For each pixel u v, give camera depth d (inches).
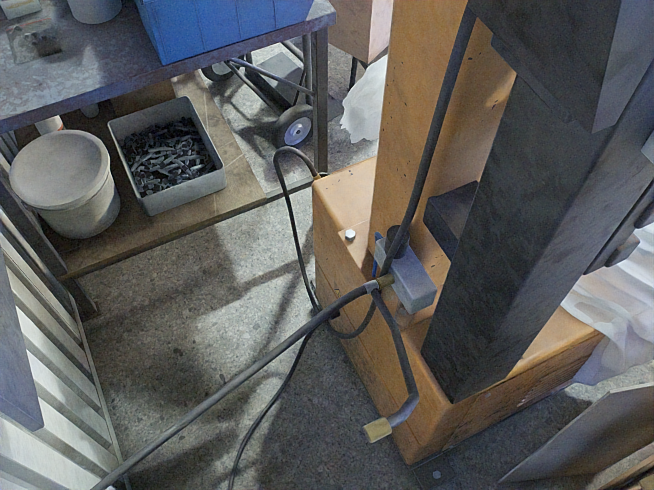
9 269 48.74
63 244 62.70
